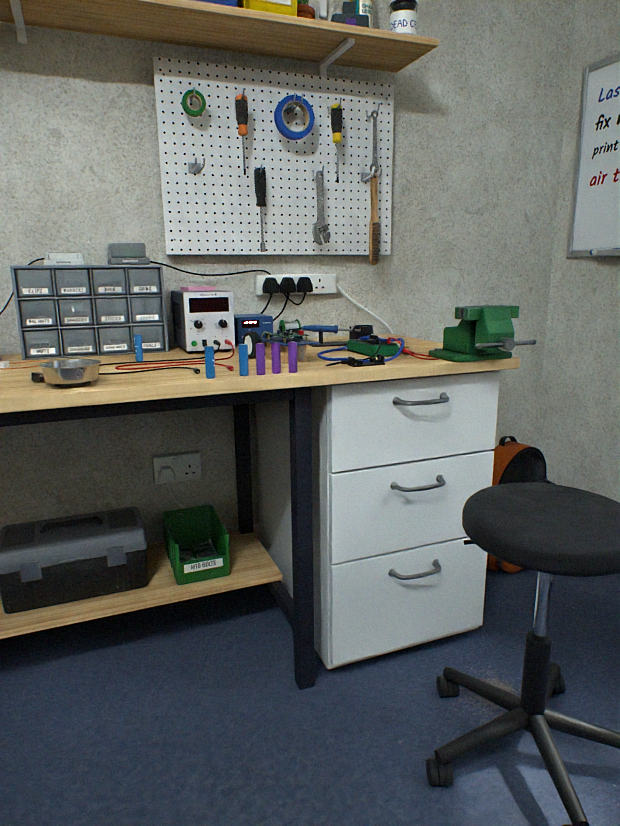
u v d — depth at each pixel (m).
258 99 1.628
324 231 1.717
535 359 2.259
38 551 1.420
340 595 1.395
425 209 1.941
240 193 1.667
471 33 1.862
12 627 1.380
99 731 1.307
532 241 2.130
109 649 1.592
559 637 1.622
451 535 1.481
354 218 1.812
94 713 1.360
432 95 1.860
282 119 1.601
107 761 1.226
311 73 1.706
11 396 1.011
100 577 1.493
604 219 1.938
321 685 1.444
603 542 0.967
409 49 1.594
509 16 1.897
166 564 1.671
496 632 1.648
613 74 1.853
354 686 1.439
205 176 1.622
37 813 1.109
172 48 1.558
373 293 1.940
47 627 1.401
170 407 1.156
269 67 1.660
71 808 1.119
